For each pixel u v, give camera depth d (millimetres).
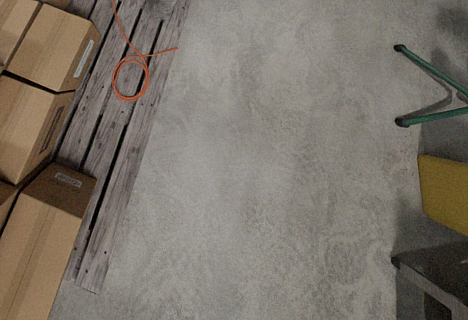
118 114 884
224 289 833
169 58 961
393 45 1163
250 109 1039
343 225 908
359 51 1147
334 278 854
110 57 954
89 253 743
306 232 897
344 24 1192
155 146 977
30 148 625
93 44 889
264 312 816
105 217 776
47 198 608
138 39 984
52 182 689
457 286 858
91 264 735
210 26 1164
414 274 802
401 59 1140
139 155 840
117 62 949
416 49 1160
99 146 846
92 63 956
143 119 880
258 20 1183
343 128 1026
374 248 887
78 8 1020
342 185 953
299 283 846
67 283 824
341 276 856
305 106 1052
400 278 860
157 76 935
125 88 916
